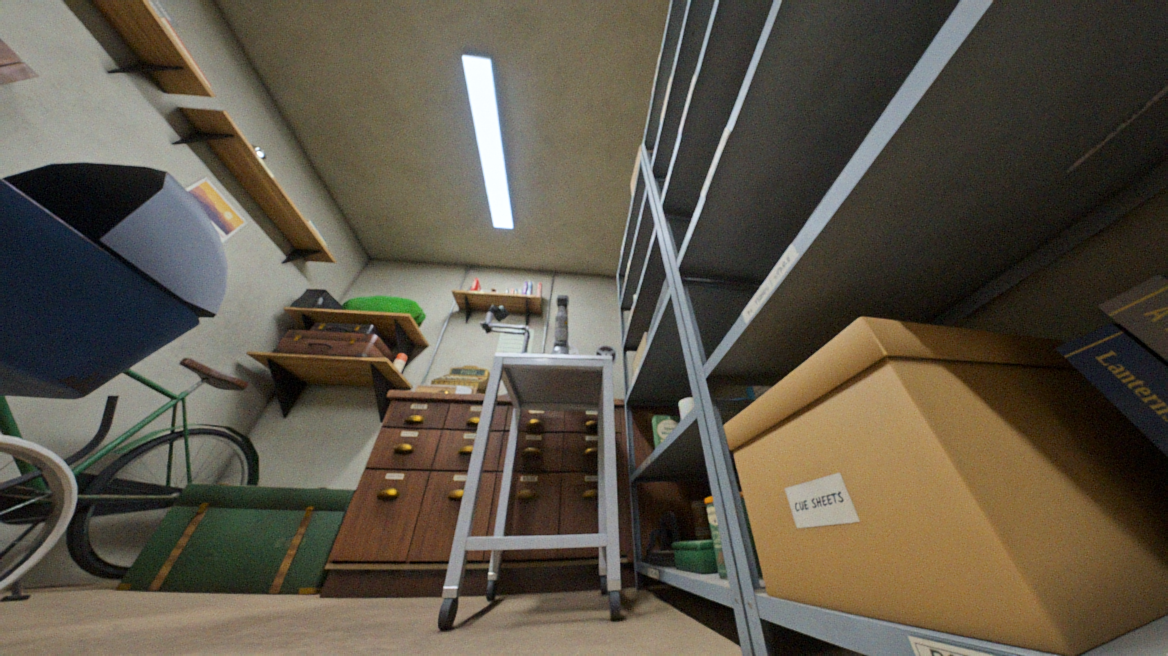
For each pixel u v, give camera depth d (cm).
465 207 247.0
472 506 80.8
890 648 22.5
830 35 46.3
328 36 151.6
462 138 203.0
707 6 86.2
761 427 43.9
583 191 242.8
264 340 181.7
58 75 90.6
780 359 64.7
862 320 28.8
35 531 90.6
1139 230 32.4
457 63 168.2
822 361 33.5
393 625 67.6
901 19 44.4
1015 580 16.5
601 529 117.7
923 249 40.2
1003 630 16.6
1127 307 20.8
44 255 45.7
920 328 29.9
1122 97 24.4
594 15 155.1
